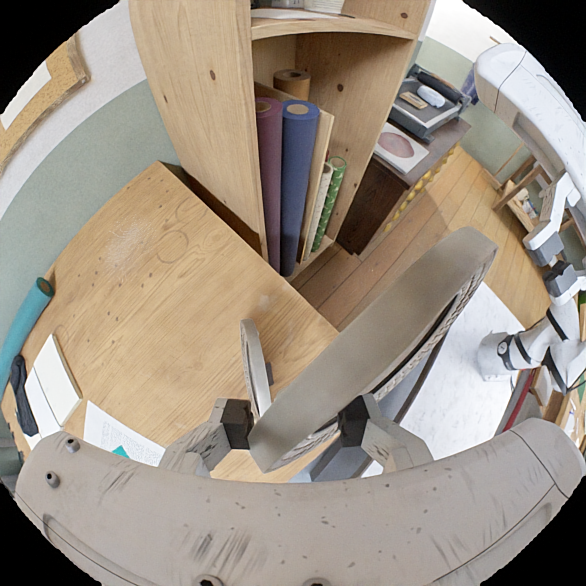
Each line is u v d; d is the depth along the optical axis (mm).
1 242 258
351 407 87
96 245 507
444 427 561
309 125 425
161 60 243
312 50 491
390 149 776
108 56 189
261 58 490
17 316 361
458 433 555
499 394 588
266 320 480
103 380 422
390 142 790
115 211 536
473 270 57
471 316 656
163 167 579
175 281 492
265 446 73
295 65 589
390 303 59
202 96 289
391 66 397
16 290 383
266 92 512
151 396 425
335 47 437
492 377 595
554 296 63
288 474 400
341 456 916
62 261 491
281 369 457
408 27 239
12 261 328
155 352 450
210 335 467
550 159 52
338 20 182
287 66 579
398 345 54
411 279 60
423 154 790
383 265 1511
